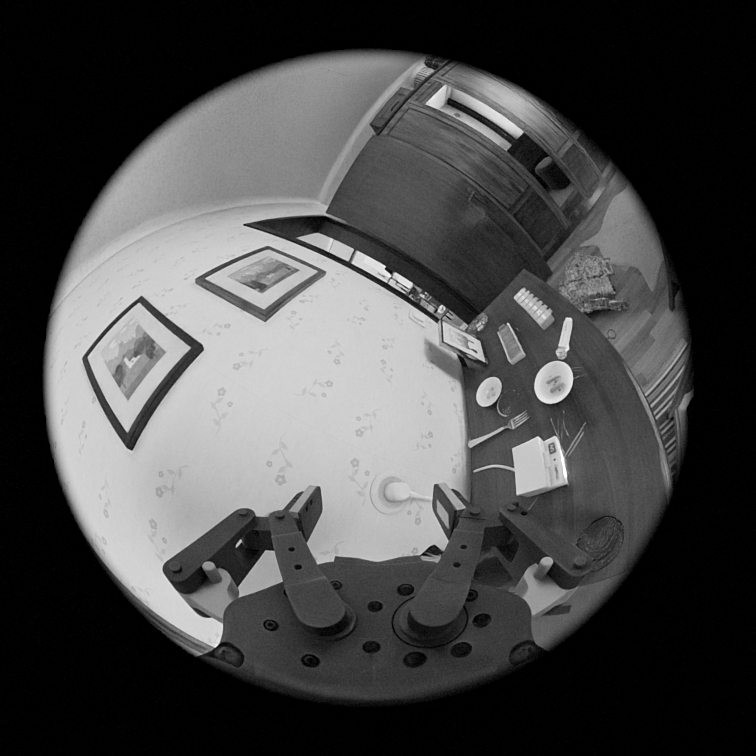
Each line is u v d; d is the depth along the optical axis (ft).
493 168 2.087
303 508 0.254
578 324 0.754
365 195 3.348
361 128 2.663
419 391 1.594
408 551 0.791
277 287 1.425
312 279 1.693
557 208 1.926
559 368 0.856
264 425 0.875
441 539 0.906
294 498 0.306
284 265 1.664
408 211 3.491
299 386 1.101
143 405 0.481
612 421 0.370
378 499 0.902
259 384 0.977
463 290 4.586
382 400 1.347
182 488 0.472
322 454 0.945
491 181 2.452
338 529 0.744
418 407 1.482
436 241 3.883
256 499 0.656
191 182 0.937
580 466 0.483
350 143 3.290
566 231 2.338
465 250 3.830
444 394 1.752
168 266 0.939
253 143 1.200
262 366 1.044
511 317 1.565
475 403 1.632
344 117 1.822
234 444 0.741
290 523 0.203
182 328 0.840
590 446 0.470
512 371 1.338
